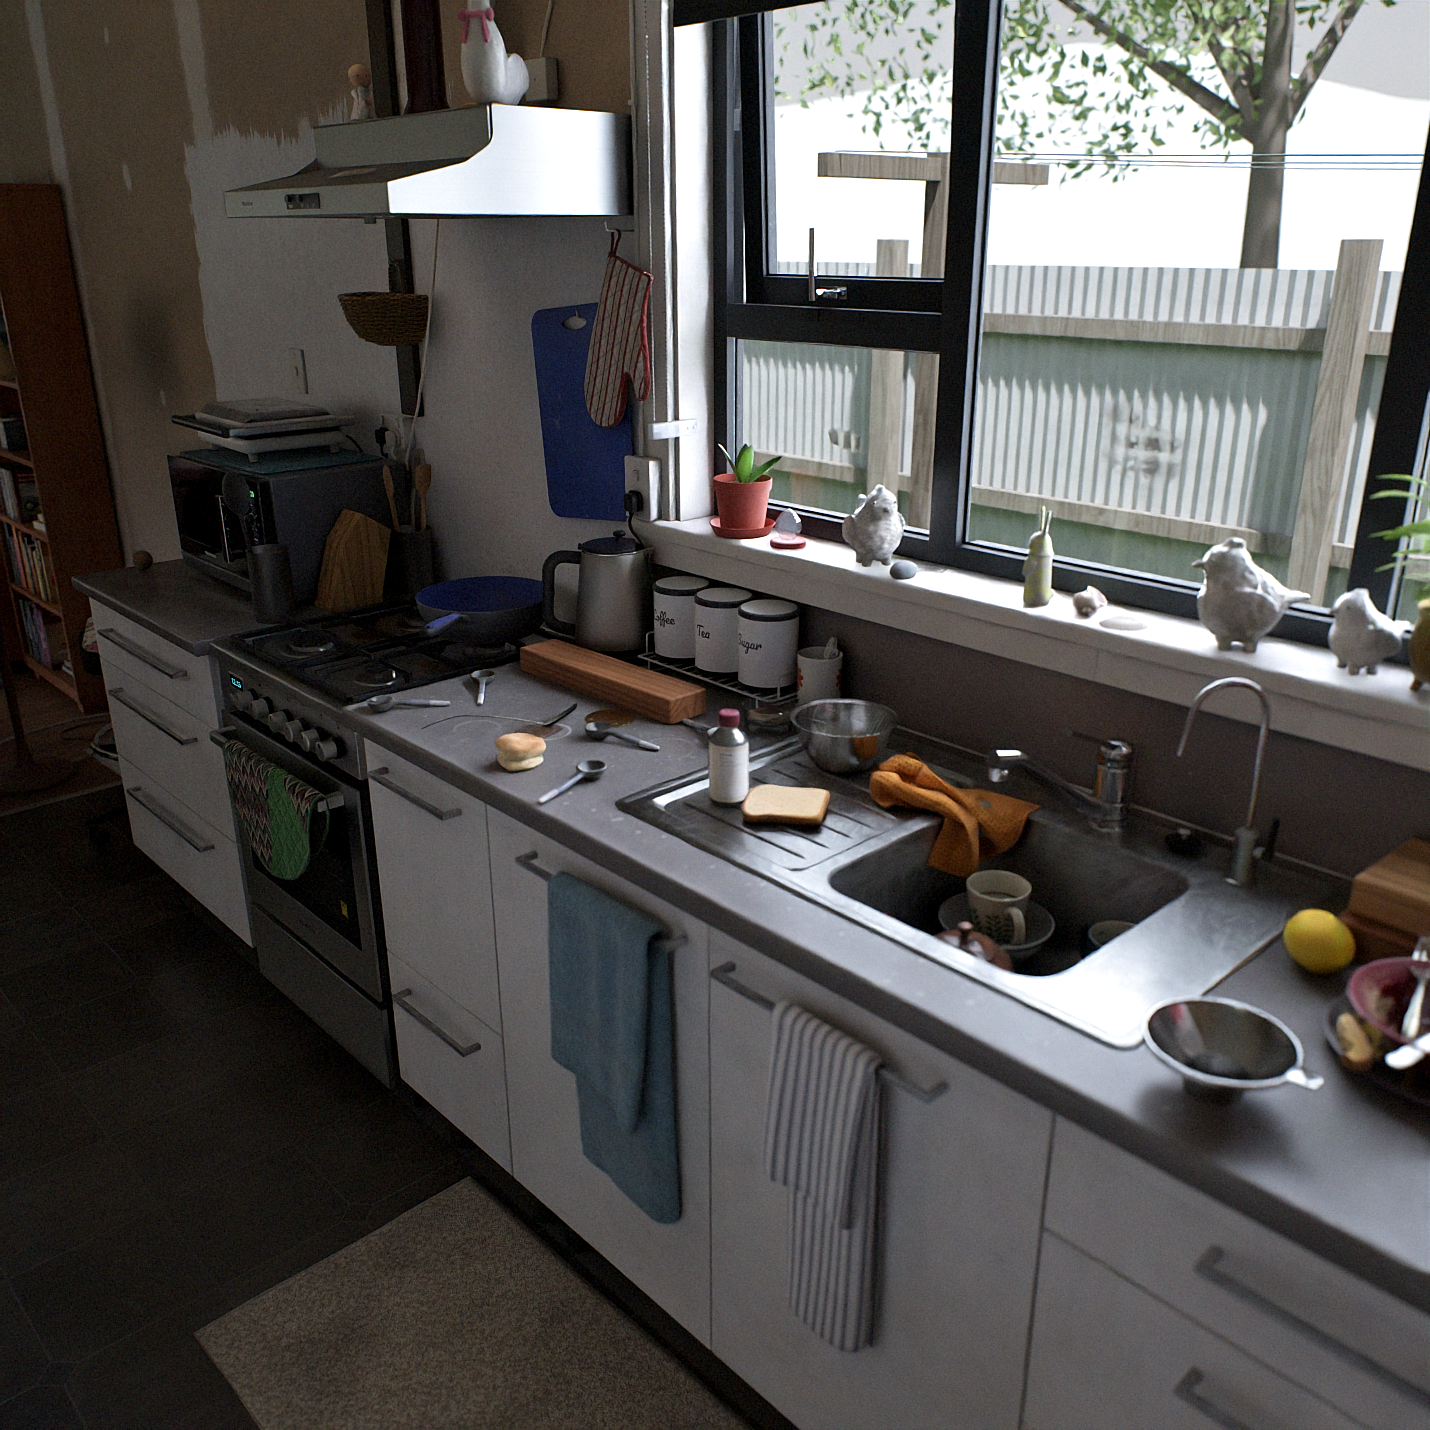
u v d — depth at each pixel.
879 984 1.379
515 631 2.521
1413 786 1.516
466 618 2.459
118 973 3.140
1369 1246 1.023
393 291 2.904
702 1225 1.794
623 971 1.684
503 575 2.889
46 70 4.169
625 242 2.317
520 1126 2.138
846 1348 1.556
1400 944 1.376
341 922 2.526
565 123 2.116
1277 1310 1.088
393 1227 2.324
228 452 3.112
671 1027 1.707
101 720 4.784
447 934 2.164
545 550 2.743
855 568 2.054
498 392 2.728
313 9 2.895
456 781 1.954
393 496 3.005
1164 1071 1.234
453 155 2.115
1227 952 1.433
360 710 2.181
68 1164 2.493
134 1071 2.771
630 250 2.312
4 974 3.137
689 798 1.845
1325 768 1.589
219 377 3.760
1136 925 1.647
